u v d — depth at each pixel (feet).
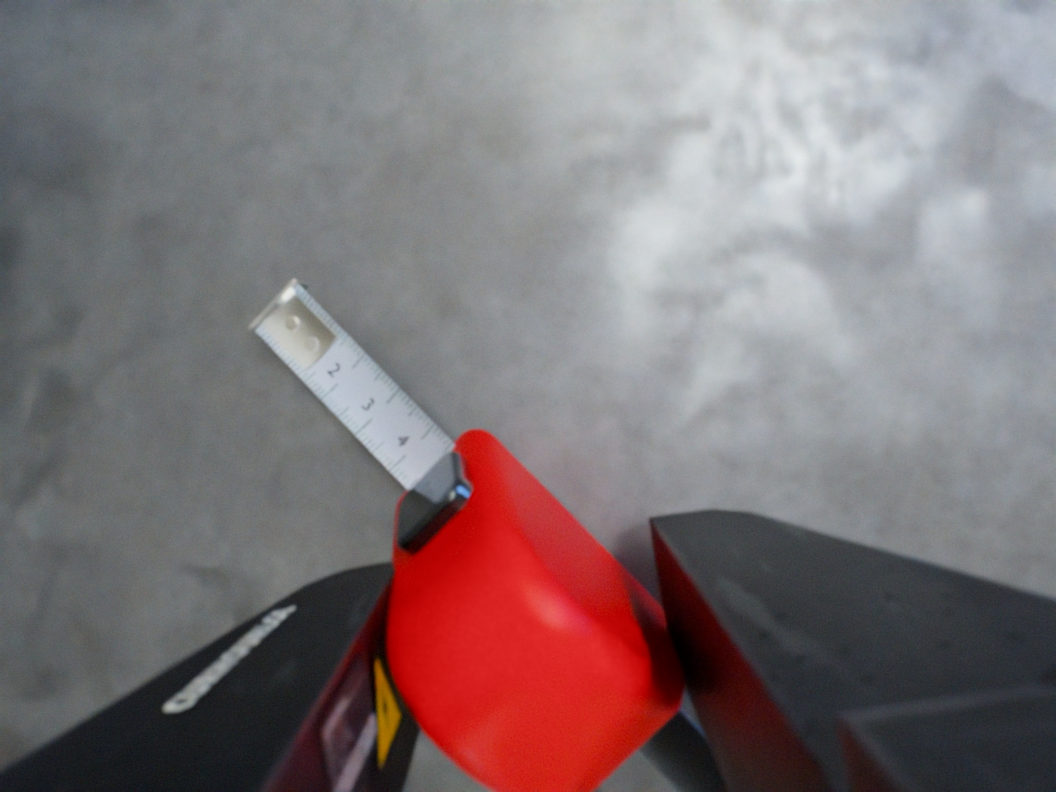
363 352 0.443
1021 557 0.407
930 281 0.416
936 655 0.190
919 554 0.414
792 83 0.428
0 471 0.491
